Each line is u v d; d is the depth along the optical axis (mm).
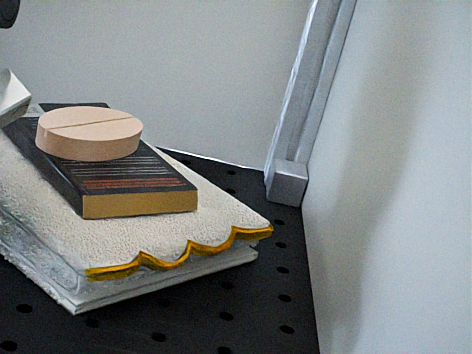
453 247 483
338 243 764
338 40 955
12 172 782
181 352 695
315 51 960
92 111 840
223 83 1017
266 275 836
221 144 1046
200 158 1048
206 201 822
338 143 864
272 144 1030
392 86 701
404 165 615
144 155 830
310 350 740
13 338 662
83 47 1004
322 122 979
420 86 621
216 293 786
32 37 1000
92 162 788
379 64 765
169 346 699
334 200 821
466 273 455
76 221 729
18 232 738
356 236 706
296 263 871
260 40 997
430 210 537
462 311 449
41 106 869
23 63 1012
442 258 496
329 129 928
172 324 727
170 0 982
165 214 788
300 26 991
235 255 832
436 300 490
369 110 762
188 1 982
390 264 594
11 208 739
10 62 1012
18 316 687
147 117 1034
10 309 693
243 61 1007
